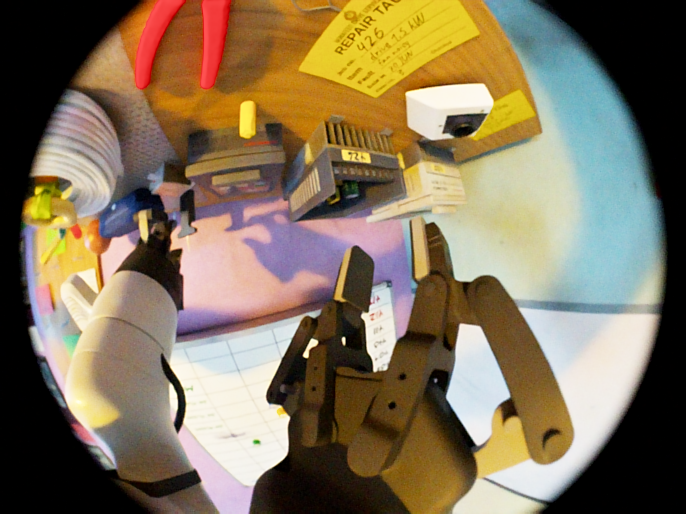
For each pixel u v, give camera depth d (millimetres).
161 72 50
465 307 52
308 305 487
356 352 84
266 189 332
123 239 265
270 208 467
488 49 66
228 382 372
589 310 161
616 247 100
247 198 418
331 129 199
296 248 498
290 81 119
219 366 367
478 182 396
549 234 255
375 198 306
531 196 279
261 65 91
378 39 80
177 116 104
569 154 164
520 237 324
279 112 160
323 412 52
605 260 128
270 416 412
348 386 60
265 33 62
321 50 89
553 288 253
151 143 114
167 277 115
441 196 280
